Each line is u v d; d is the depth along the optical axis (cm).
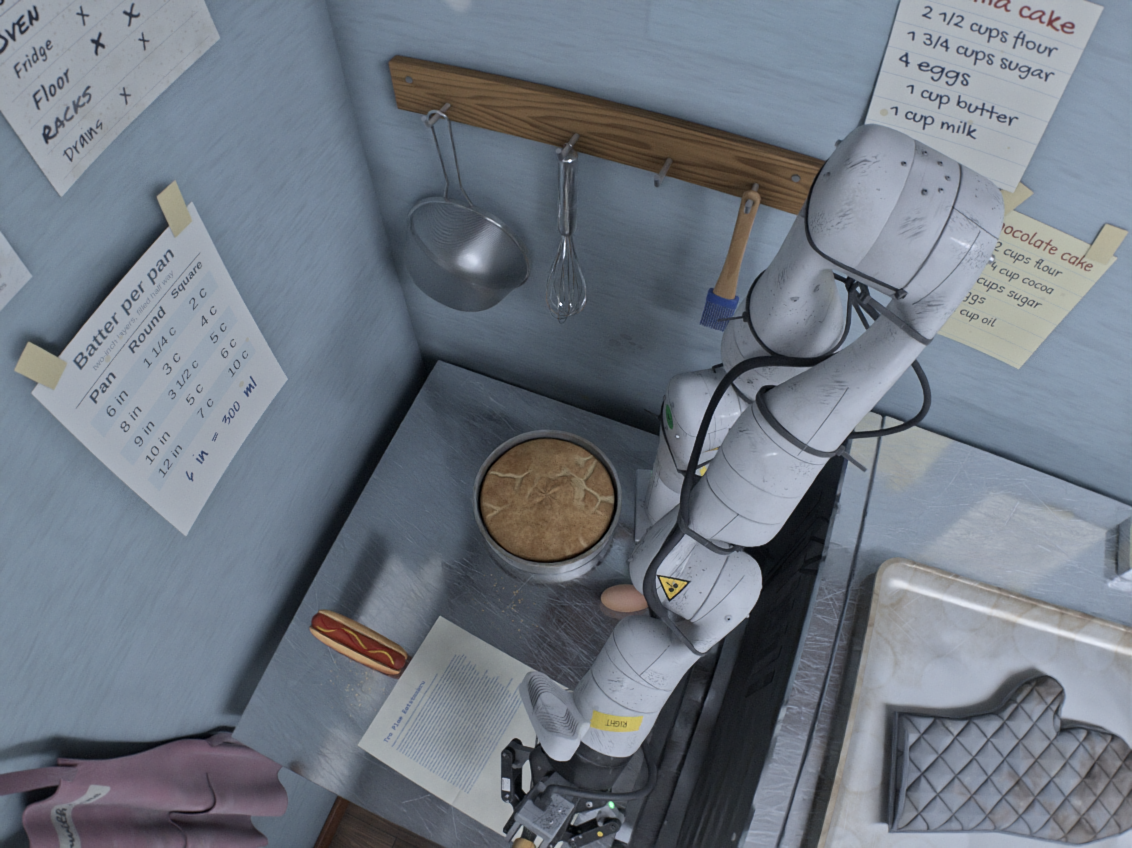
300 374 92.7
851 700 61.4
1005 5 45.2
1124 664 63.5
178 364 63.5
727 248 79.4
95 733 70.3
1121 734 59.9
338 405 105.7
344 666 95.0
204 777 91.4
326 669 94.7
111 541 66.5
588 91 68.6
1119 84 45.5
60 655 62.5
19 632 56.3
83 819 67.0
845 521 72.5
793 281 45.7
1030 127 52.2
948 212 36.1
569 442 107.6
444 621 98.3
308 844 152.2
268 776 115.1
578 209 83.4
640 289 91.2
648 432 120.9
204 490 72.8
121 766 70.1
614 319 98.6
